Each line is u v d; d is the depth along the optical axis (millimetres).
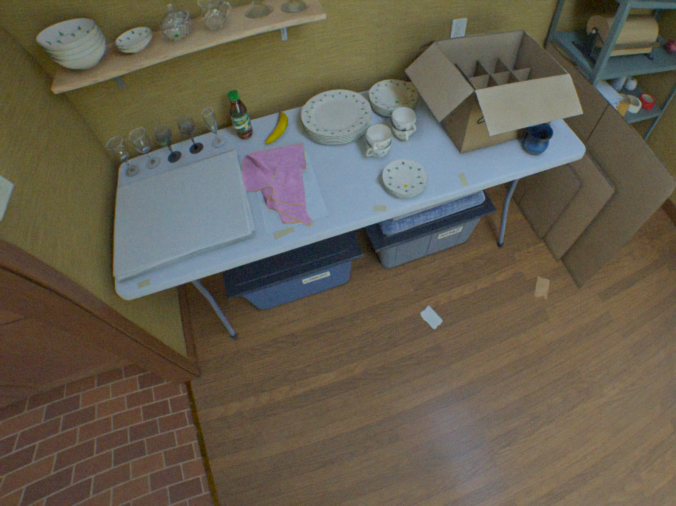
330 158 1419
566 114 1329
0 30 860
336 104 1517
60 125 995
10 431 1366
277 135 1435
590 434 1590
